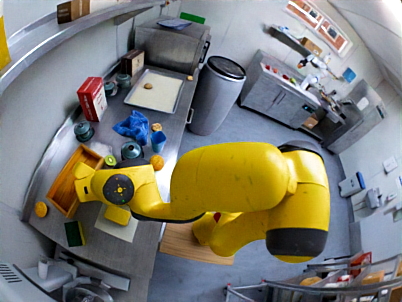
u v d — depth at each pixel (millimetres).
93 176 339
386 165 1466
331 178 2580
